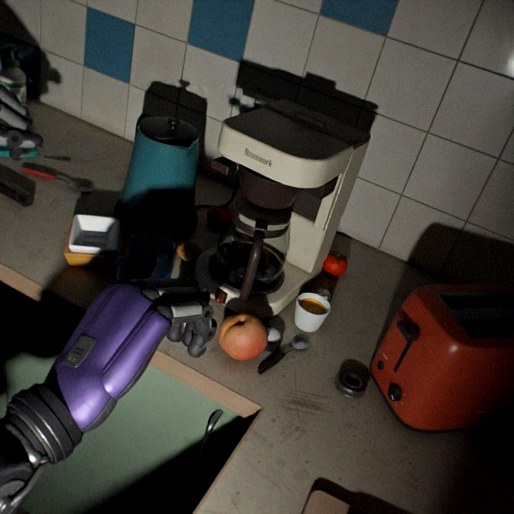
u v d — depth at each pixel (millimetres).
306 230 1027
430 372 777
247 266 883
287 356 916
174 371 860
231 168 888
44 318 1000
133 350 609
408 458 794
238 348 836
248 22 1203
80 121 1518
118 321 631
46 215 1096
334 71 1167
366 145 971
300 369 897
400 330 794
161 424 982
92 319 660
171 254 923
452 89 1081
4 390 1176
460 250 1212
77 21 1395
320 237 1018
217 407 896
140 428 1016
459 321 790
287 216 941
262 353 908
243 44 1229
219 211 1187
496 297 883
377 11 1080
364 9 1089
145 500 1116
